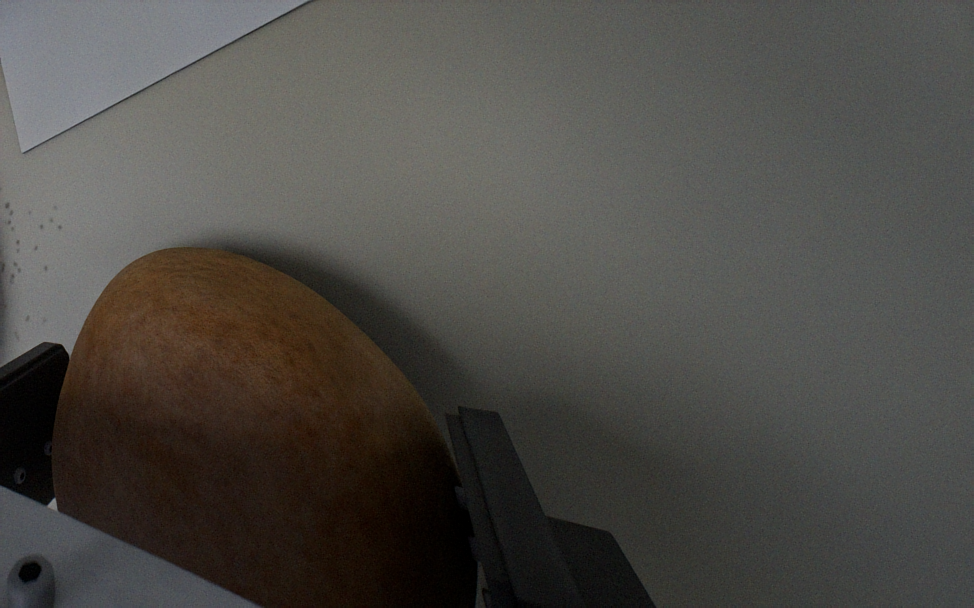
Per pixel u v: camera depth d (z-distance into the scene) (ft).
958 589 0.192
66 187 0.512
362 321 0.330
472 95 0.332
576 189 0.289
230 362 0.238
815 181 0.241
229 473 0.213
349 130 0.370
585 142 0.293
